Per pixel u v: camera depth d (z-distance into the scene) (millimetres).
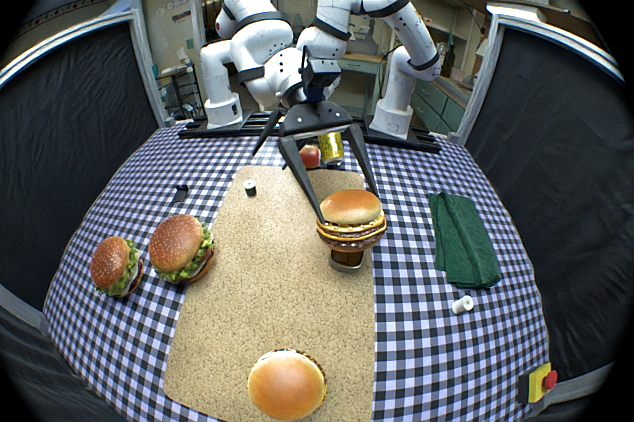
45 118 189
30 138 152
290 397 166
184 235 287
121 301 276
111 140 499
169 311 282
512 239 373
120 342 223
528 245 337
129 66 460
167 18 1242
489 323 253
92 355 182
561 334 141
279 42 282
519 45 239
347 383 223
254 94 319
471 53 1023
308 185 272
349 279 333
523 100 314
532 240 323
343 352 255
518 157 386
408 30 279
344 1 283
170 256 266
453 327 263
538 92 241
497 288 296
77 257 318
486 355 214
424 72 369
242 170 518
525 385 125
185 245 279
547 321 201
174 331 258
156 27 1296
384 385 218
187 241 284
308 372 192
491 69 397
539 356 162
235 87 3395
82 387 118
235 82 3681
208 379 216
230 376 224
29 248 175
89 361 170
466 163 584
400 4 231
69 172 332
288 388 173
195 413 175
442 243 373
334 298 312
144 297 291
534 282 283
